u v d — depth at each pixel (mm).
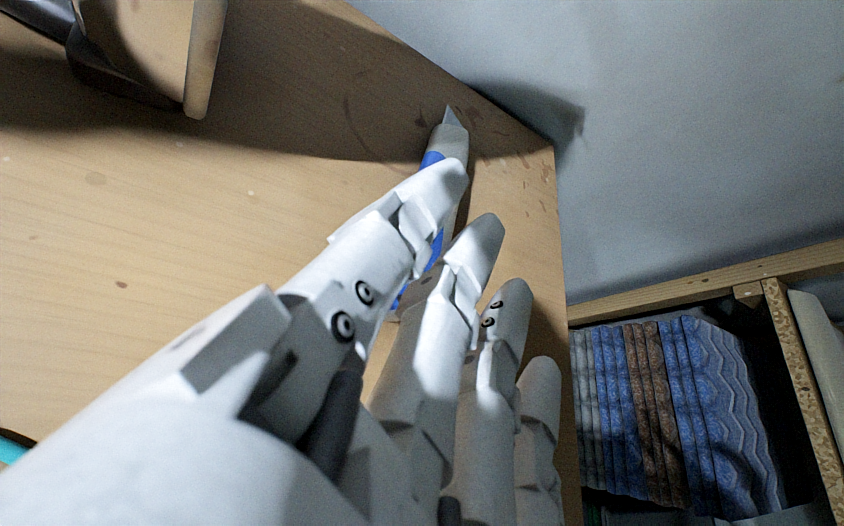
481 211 283
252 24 216
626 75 325
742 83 323
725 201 472
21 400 122
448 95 303
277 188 194
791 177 423
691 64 311
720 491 542
